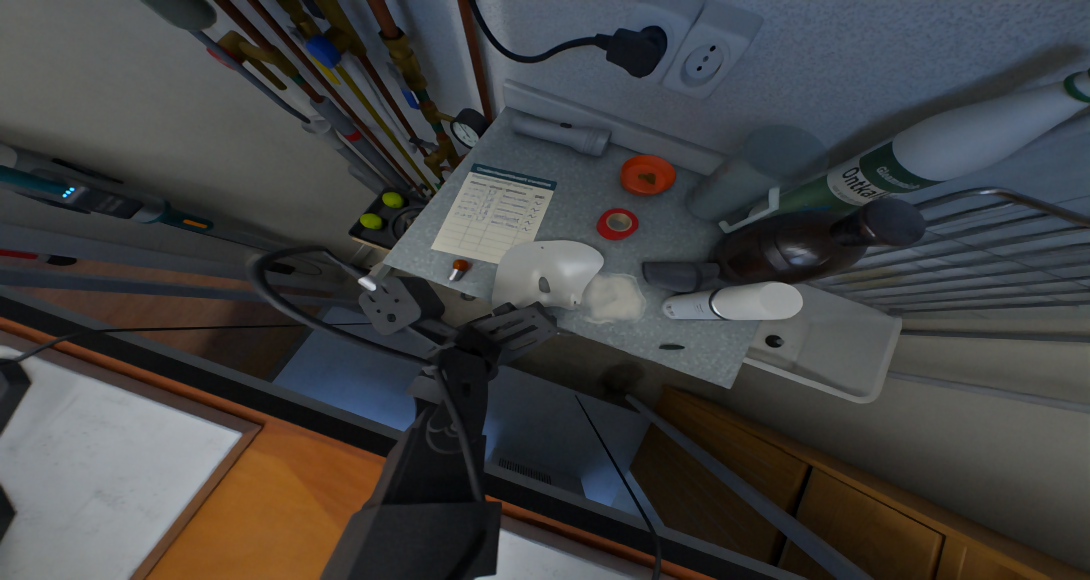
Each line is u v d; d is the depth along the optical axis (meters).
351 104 0.570
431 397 0.155
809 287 0.602
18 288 1.074
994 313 0.485
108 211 0.390
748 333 0.354
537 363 1.123
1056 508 0.432
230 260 0.718
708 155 0.358
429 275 0.347
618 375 1.130
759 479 0.590
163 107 0.484
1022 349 0.546
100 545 0.188
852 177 0.259
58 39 0.374
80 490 0.194
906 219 0.216
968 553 0.336
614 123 0.361
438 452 0.105
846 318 0.658
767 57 0.245
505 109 0.400
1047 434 0.473
